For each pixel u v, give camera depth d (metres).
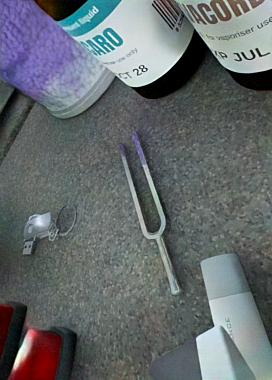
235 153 0.164
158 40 0.178
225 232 0.151
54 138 0.304
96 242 0.209
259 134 0.159
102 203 0.220
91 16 0.161
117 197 0.212
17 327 0.223
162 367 0.053
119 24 0.166
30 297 0.234
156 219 0.182
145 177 0.201
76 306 0.199
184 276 0.157
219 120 0.179
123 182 0.213
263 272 0.133
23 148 0.343
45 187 0.280
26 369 0.170
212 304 0.115
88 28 0.168
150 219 0.185
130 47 0.178
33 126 0.347
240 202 0.152
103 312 0.182
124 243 0.192
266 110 0.161
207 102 0.190
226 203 0.156
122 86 0.259
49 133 0.315
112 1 0.157
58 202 0.257
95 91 0.268
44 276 0.232
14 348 0.220
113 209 0.210
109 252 0.197
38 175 0.297
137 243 0.185
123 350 0.164
